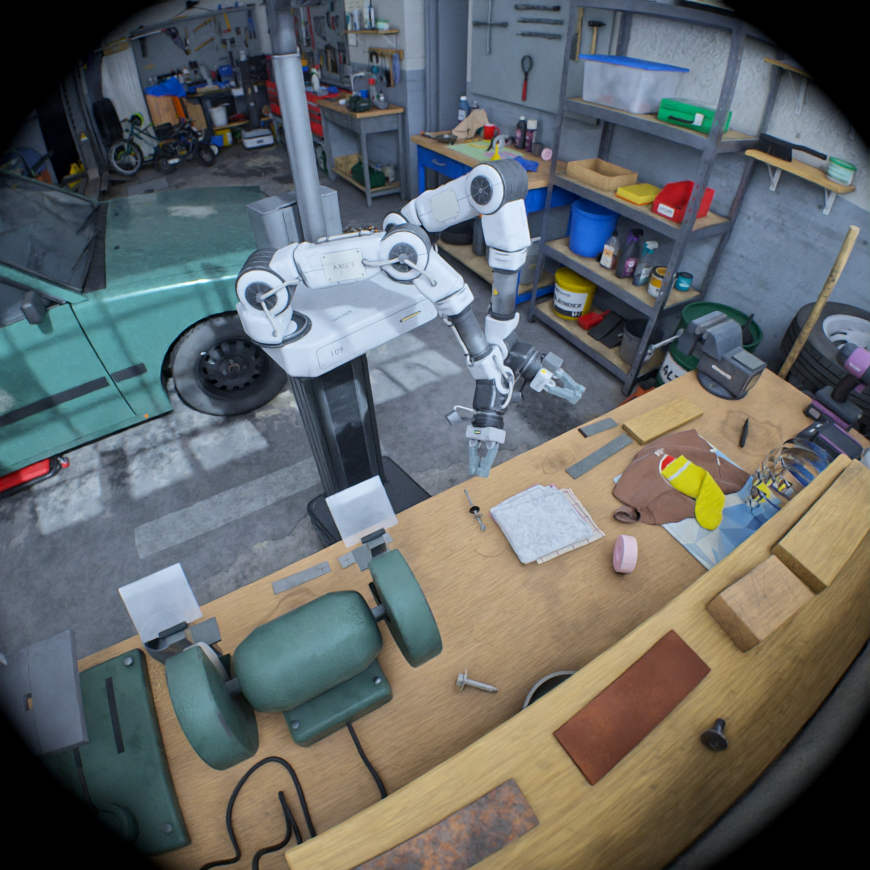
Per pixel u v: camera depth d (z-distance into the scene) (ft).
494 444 2.975
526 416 7.883
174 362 6.689
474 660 2.393
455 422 2.923
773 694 1.081
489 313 3.084
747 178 5.863
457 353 9.172
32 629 5.183
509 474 3.275
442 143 9.854
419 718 2.193
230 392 7.697
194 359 6.803
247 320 2.750
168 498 6.708
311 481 6.936
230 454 7.325
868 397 4.050
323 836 0.903
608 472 3.280
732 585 1.211
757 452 3.394
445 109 13.369
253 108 20.079
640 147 7.300
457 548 2.865
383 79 13.231
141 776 1.868
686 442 3.423
